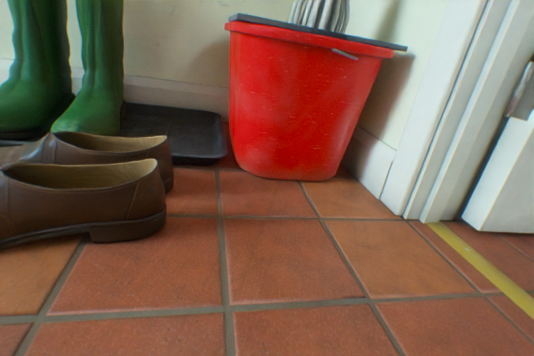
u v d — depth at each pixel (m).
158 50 0.763
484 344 0.293
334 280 0.340
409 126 0.484
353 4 0.725
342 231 0.437
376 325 0.293
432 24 0.469
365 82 0.497
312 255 0.374
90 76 0.591
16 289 0.264
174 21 0.743
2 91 0.541
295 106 0.488
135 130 0.667
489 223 0.479
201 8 0.743
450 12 0.418
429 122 0.443
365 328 0.287
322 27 0.487
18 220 0.297
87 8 0.563
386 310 0.312
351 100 0.504
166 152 0.426
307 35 0.424
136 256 0.325
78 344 0.231
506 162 0.447
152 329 0.252
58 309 0.255
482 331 0.308
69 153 0.392
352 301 0.318
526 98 0.425
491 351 0.287
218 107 0.840
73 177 0.354
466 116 0.430
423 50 0.484
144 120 0.742
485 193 0.476
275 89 0.470
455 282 0.372
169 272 0.312
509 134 0.446
